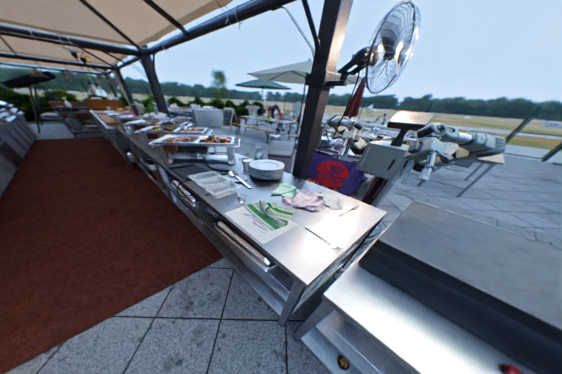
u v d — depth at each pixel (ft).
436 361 1.291
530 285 1.326
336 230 2.564
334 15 2.398
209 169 4.411
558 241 6.432
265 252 2.182
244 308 3.762
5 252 4.647
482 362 1.301
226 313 3.655
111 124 9.252
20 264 4.363
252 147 16.264
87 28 6.139
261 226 2.546
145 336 3.236
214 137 4.728
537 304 1.194
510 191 10.403
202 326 3.425
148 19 5.026
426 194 9.367
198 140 4.523
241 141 18.252
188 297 3.900
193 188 3.465
